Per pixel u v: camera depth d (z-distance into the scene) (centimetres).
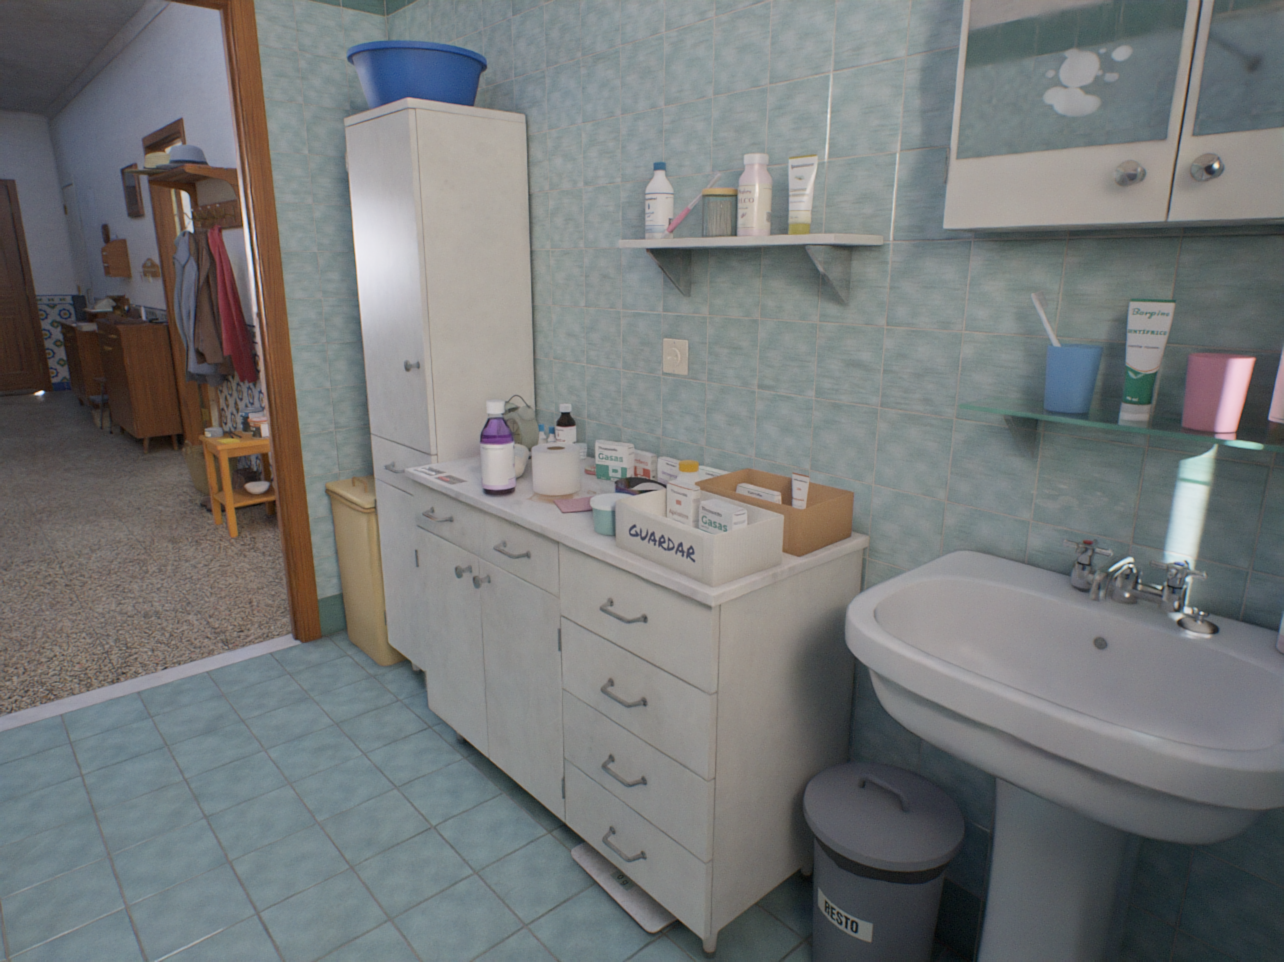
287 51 248.6
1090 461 124.8
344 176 266.8
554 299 222.0
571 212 210.2
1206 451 113.1
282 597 327.0
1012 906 119.3
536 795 186.1
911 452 147.7
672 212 173.3
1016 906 118.7
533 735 182.5
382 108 205.2
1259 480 109.1
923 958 141.9
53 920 165.9
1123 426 108.9
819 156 151.9
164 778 211.7
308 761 219.1
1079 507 127.2
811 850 167.2
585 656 161.1
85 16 484.3
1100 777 88.8
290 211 257.9
